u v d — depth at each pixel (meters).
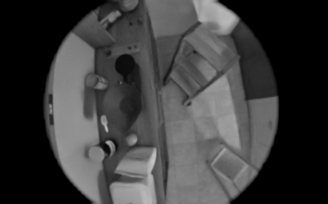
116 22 0.646
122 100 0.498
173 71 1.202
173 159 1.446
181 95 1.469
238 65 1.392
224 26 1.263
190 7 0.971
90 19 0.407
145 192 0.446
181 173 1.425
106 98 0.452
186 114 1.451
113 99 0.474
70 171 0.382
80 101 0.514
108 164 0.612
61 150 0.365
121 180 0.491
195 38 0.727
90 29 0.473
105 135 0.620
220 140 1.385
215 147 1.389
